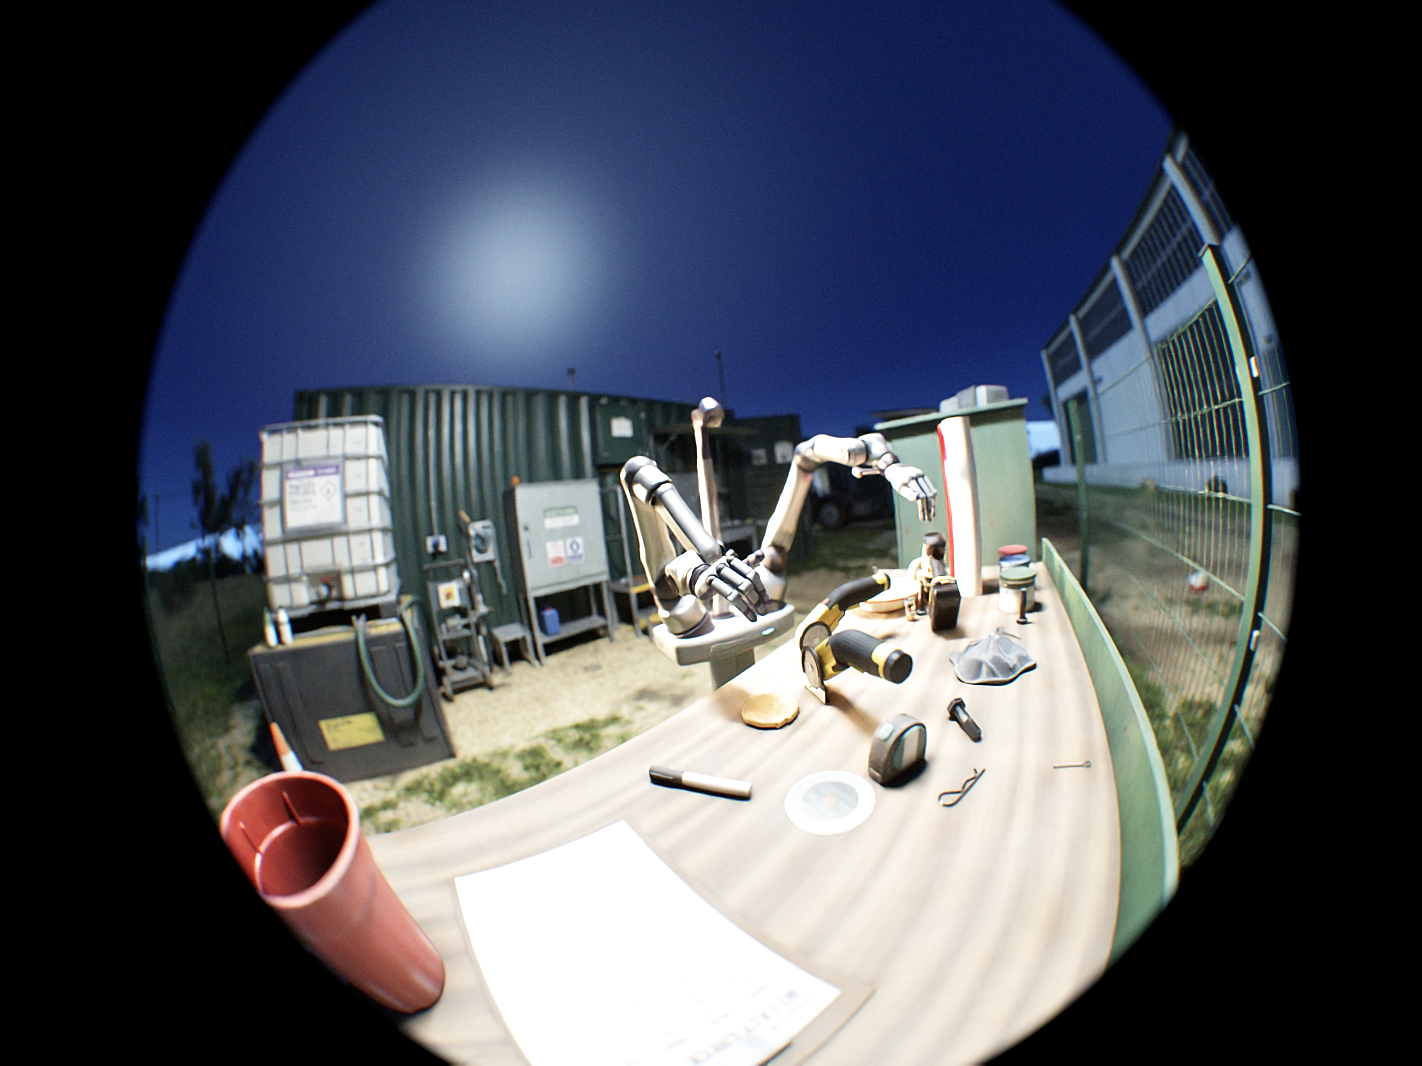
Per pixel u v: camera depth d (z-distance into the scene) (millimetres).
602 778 392
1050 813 165
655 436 4788
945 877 167
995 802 222
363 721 1092
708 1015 85
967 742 332
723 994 105
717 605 1280
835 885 202
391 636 1341
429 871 170
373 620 1526
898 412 6136
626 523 4353
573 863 239
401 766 1191
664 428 4391
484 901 160
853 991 89
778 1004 91
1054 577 688
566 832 287
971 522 809
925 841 217
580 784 377
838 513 10167
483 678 2375
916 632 707
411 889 133
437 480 2748
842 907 175
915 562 990
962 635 626
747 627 1158
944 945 100
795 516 1284
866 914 161
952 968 74
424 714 1385
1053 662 403
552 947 133
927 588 823
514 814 302
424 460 2642
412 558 2515
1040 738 272
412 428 2551
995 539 1250
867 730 428
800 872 226
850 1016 66
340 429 1322
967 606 764
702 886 221
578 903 190
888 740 324
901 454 1520
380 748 1126
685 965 134
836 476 12908
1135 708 147
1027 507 1143
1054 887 87
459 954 88
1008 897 110
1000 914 99
